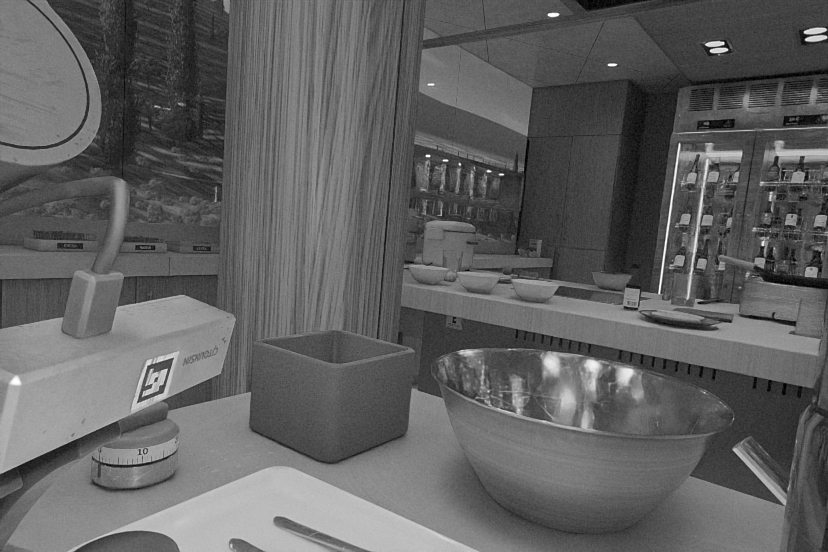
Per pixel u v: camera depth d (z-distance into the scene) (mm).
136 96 2578
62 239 2293
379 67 815
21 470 198
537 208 5591
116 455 467
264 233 815
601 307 1862
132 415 487
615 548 449
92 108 172
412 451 601
